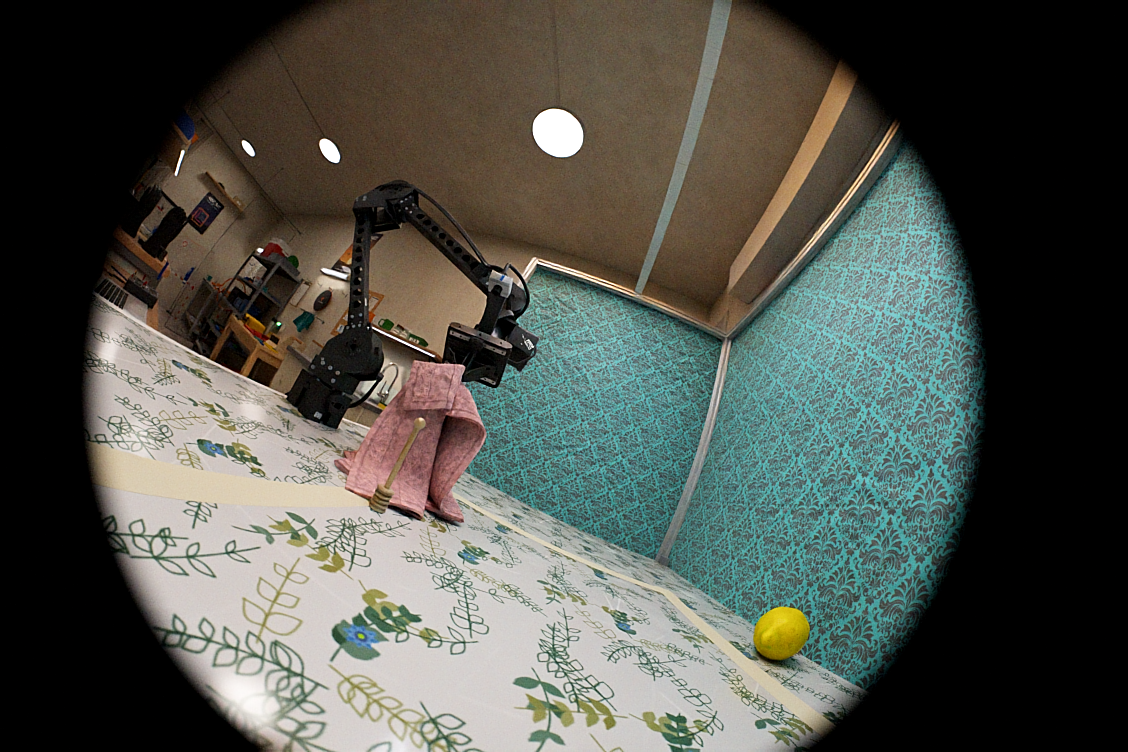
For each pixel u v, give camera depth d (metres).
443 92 1.068
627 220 1.545
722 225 1.218
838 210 0.358
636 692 0.113
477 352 0.448
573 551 0.506
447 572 0.204
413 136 1.448
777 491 0.444
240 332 1.605
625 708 0.095
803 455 0.406
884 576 0.128
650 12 0.408
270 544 0.101
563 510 0.897
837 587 0.193
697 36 0.428
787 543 0.345
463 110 1.176
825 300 0.443
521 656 0.129
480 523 0.414
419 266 2.211
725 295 1.556
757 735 0.056
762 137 0.679
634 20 0.467
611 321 1.115
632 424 0.973
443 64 0.879
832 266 0.420
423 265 2.209
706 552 0.593
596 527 0.868
